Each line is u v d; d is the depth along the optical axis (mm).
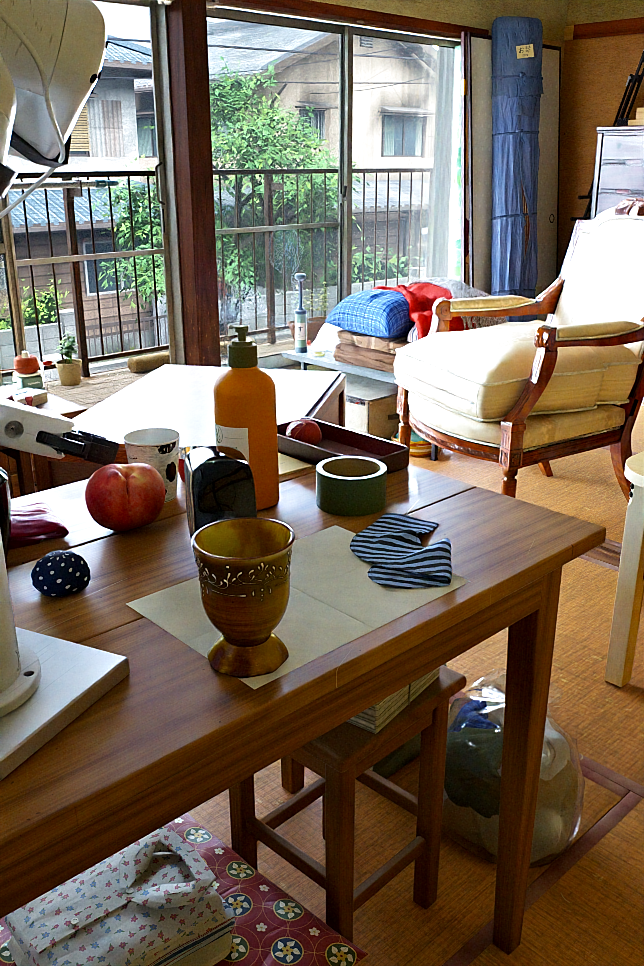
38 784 627
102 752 662
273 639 781
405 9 4213
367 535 1035
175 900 1062
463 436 2571
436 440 2673
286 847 1255
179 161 3650
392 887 1427
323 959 1109
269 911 1171
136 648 804
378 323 3413
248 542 790
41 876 646
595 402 2583
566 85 5203
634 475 1796
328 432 1387
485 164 4755
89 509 1030
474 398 2453
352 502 1096
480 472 3335
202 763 734
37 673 713
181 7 3399
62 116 736
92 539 1035
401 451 1255
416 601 889
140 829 704
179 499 1157
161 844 1154
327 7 3890
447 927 1350
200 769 734
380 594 904
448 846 1514
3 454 2516
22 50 667
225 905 1112
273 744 791
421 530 1045
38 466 1869
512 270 4827
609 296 2792
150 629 837
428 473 1254
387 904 1394
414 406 2777
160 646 807
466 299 2912
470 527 1069
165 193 3756
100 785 626
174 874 1115
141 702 723
